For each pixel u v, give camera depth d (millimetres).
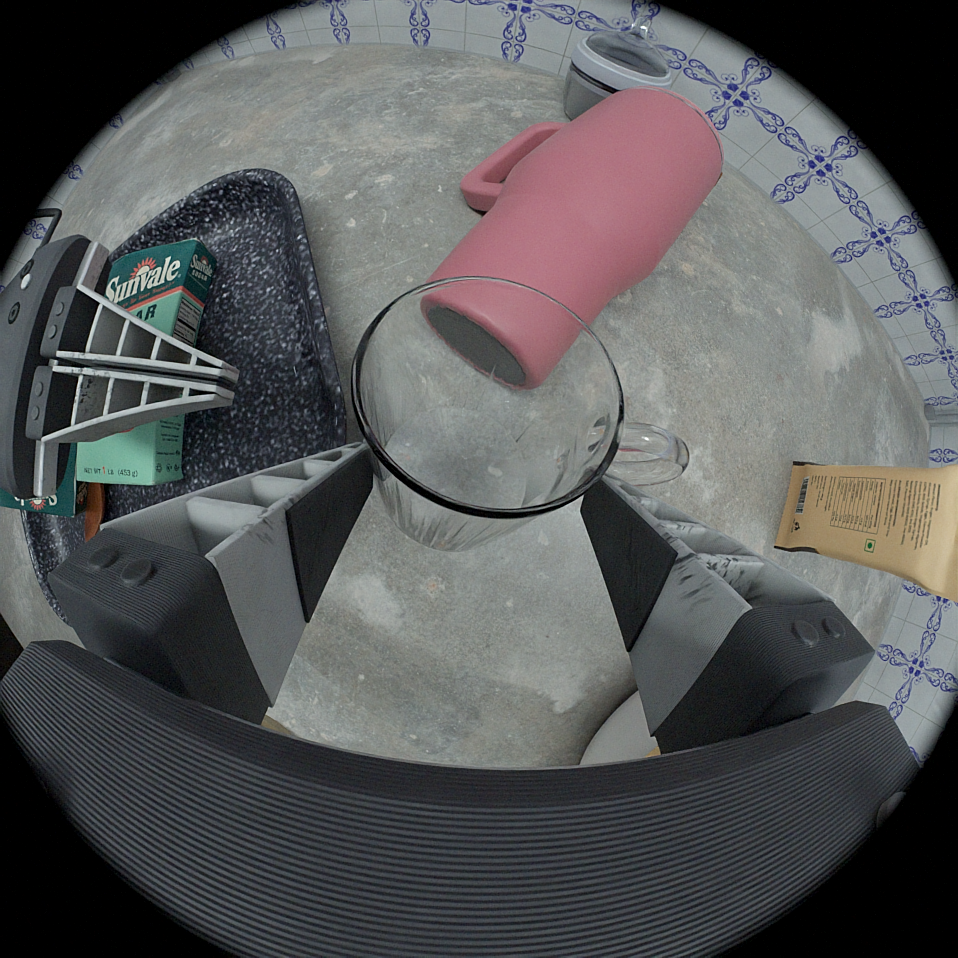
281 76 172
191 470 208
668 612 53
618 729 194
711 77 114
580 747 242
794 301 221
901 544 107
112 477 161
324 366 172
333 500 70
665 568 55
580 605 231
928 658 169
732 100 127
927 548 88
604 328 217
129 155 163
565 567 228
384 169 198
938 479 85
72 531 203
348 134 191
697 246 214
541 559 227
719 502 231
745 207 211
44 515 185
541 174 124
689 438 225
